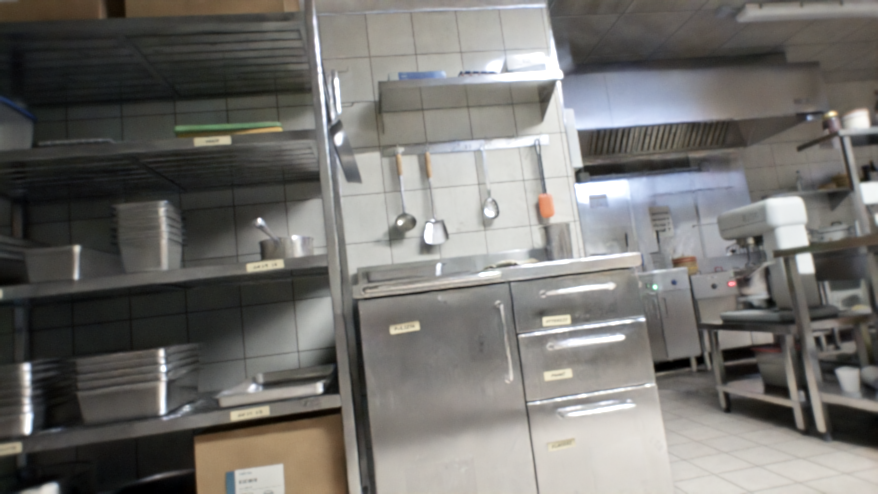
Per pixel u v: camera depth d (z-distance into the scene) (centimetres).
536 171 213.0
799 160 530.4
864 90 553.6
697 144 499.6
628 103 395.9
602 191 497.0
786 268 230.2
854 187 249.2
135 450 179.1
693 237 502.6
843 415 253.4
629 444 146.9
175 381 143.1
